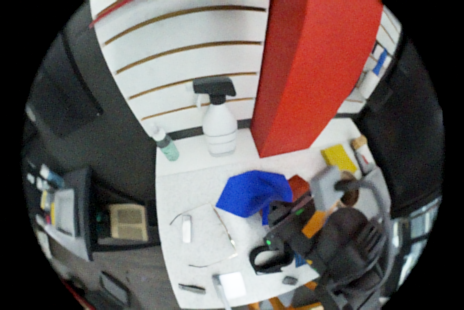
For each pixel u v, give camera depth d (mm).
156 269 843
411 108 163
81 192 327
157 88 259
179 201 352
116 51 134
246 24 168
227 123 304
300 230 160
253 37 194
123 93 221
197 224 324
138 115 290
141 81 217
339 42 116
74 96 143
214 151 385
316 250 115
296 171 402
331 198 105
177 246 290
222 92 242
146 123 323
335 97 236
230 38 191
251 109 376
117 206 920
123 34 118
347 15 64
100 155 385
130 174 577
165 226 314
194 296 214
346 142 466
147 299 608
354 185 85
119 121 300
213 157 420
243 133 466
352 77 181
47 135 142
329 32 105
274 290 227
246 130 473
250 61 244
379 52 158
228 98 326
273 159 421
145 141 410
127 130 341
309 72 177
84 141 290
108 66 160
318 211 117
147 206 841
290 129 321
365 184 73
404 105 204
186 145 439
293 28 123
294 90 211
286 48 161
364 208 320
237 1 122
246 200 358
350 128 511
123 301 457
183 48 198
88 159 373
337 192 108
